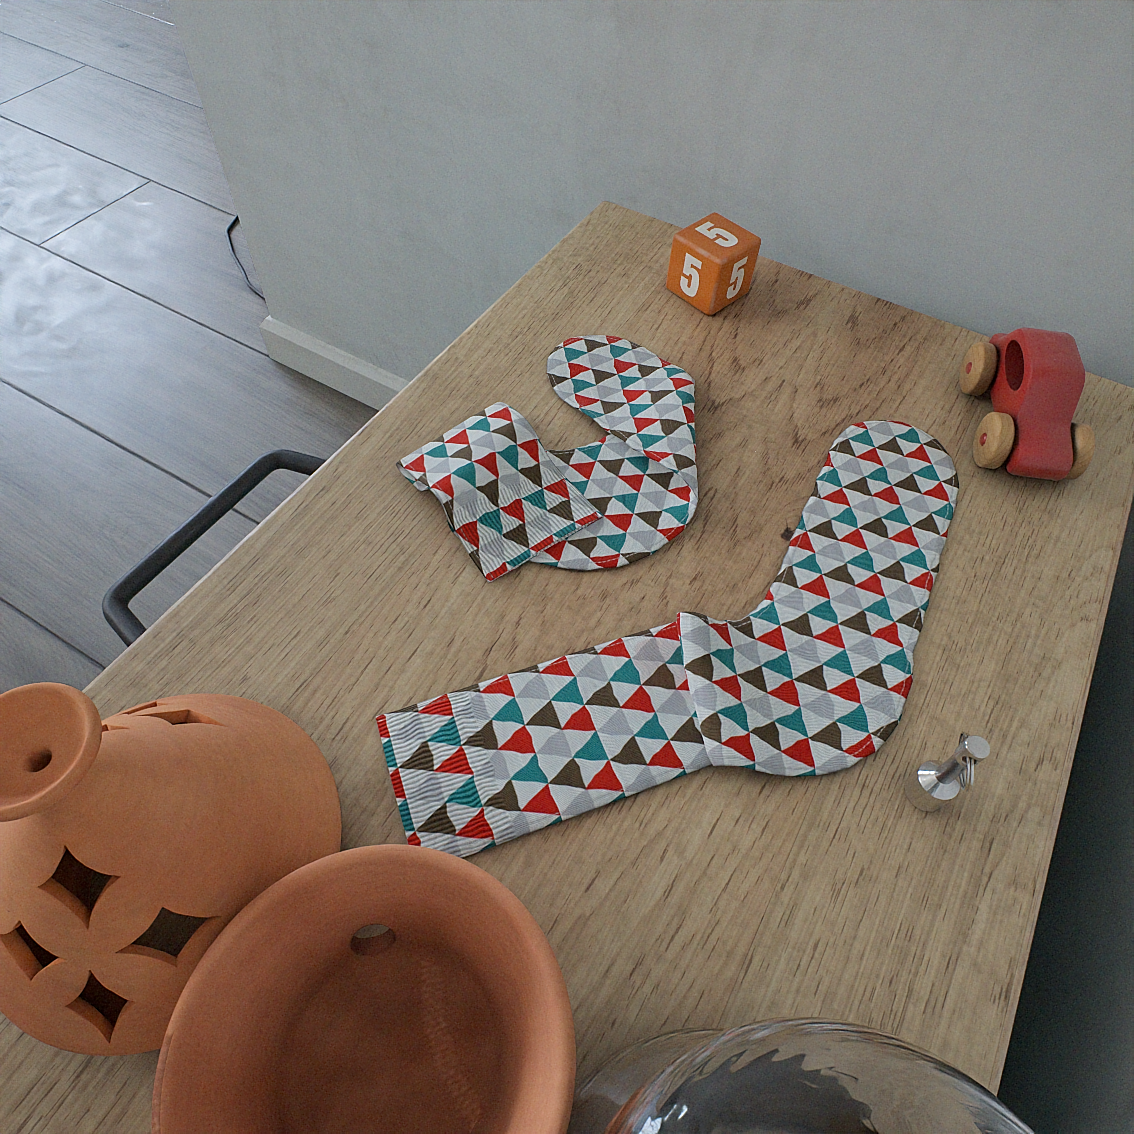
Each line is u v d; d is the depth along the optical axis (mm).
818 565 430
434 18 678
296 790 309
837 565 431
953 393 518
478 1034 295
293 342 1130
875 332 552
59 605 935
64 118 1578
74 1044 271
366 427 483
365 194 868
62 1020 268
